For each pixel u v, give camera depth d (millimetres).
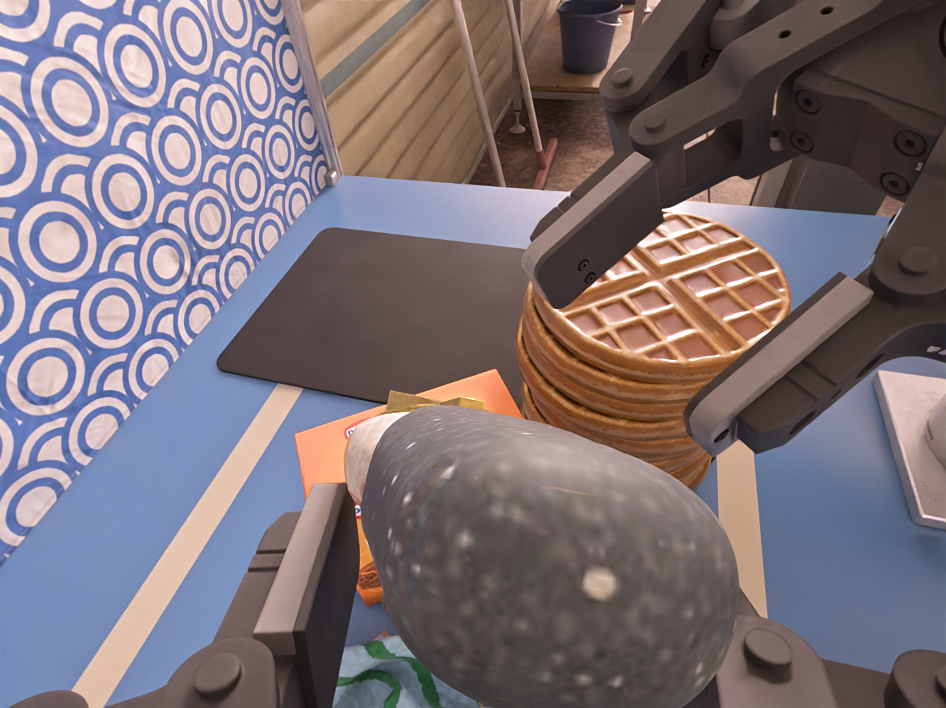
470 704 408
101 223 562
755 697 59
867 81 111
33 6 469
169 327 672
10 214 477
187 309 696
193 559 505
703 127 124
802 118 125
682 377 333
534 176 2353
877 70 111
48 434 542
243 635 74
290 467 567
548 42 2845
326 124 908
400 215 882
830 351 97
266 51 766
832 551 466
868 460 522
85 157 535
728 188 2173
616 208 128
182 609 475
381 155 1502
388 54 1457
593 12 2523
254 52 743
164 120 618
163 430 613
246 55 729
